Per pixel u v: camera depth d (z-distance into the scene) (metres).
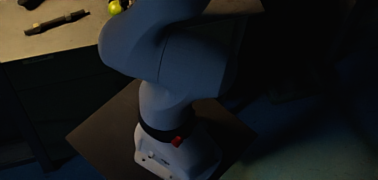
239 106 2.199
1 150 1.782
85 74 1.394
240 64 2.333
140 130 0.974
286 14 2.145
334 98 2.270
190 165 0.968
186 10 0.666
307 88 2.228
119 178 1.007
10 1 1.297
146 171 1.021
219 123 1.102
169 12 0.667
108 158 1.030
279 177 2.020
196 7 0.671
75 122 1.630
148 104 0.858
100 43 0.758
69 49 1.227
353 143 2.143
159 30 0.706
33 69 1.294
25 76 1.310
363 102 2.272
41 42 1.230
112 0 1.275
